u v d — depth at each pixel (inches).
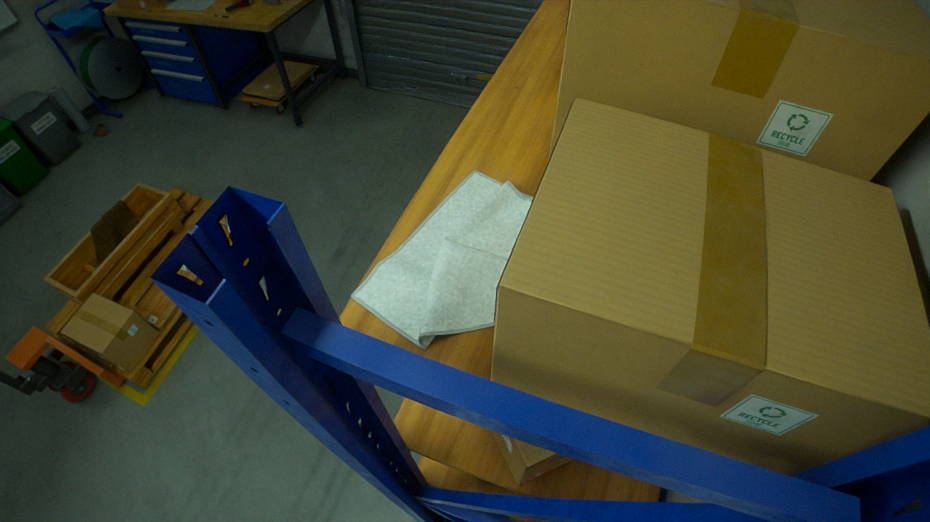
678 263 11.75
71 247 111.81
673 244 12.12
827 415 10.46
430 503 40.57
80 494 75.20
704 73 14.51
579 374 13.65
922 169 13.86
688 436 14.40
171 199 101.14
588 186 13.41
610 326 11.01
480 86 135.21
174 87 146.74
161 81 146.75
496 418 11.29
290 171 126.27
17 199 119.51
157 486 76.79
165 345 93.52
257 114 143.44
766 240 12.20
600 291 11.30
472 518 39.73
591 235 12.33
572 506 20.02
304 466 80.01
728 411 12.17
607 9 14.06
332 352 12.39
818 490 9.80
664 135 14.86
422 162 126.79
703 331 10.54
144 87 158.57
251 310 13.73
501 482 30.05
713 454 10.50
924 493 9.51
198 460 80.00
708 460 10.42
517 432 11.48
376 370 12.08
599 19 14.43
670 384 12.08
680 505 14.85
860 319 10.61
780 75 13.51
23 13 117.71
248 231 12.82
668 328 10.64
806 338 10.35
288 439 82.96
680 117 16.18
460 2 116.11
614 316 10.88
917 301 10.87
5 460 78.26
